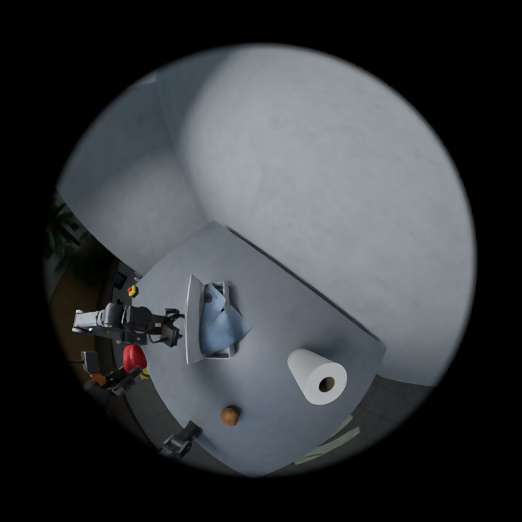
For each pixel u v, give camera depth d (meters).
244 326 0.399
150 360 0.254
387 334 0.256
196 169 0.738
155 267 0.632
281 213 0.449
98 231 0.465
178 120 0.305
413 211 0.077
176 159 0.910
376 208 0.159
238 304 0.463
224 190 0.660
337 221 0.280
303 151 0.201
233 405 0.188
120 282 1.395
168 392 0.170
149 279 0.568
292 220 0.429
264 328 0.395
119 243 0.852
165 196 1.160
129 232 0.944
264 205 0.493
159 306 0.451
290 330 0.381
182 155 0.733
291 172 0.281
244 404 0.193
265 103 0.117
